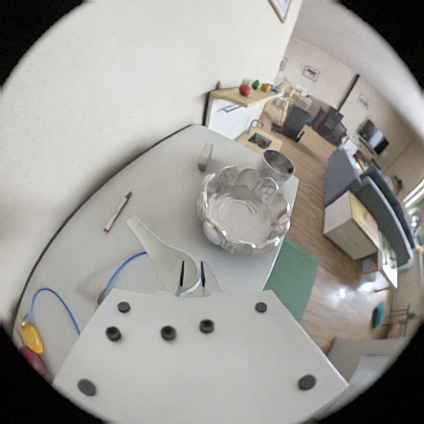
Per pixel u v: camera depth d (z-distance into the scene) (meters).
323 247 1.121
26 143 0.059
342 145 2.956
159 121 0.296
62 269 0.141
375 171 0.767
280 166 0.299
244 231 0.236
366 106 1.691
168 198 0.253
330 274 0.973
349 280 0.945
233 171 0.255
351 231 0.909
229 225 0.238
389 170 2.086
